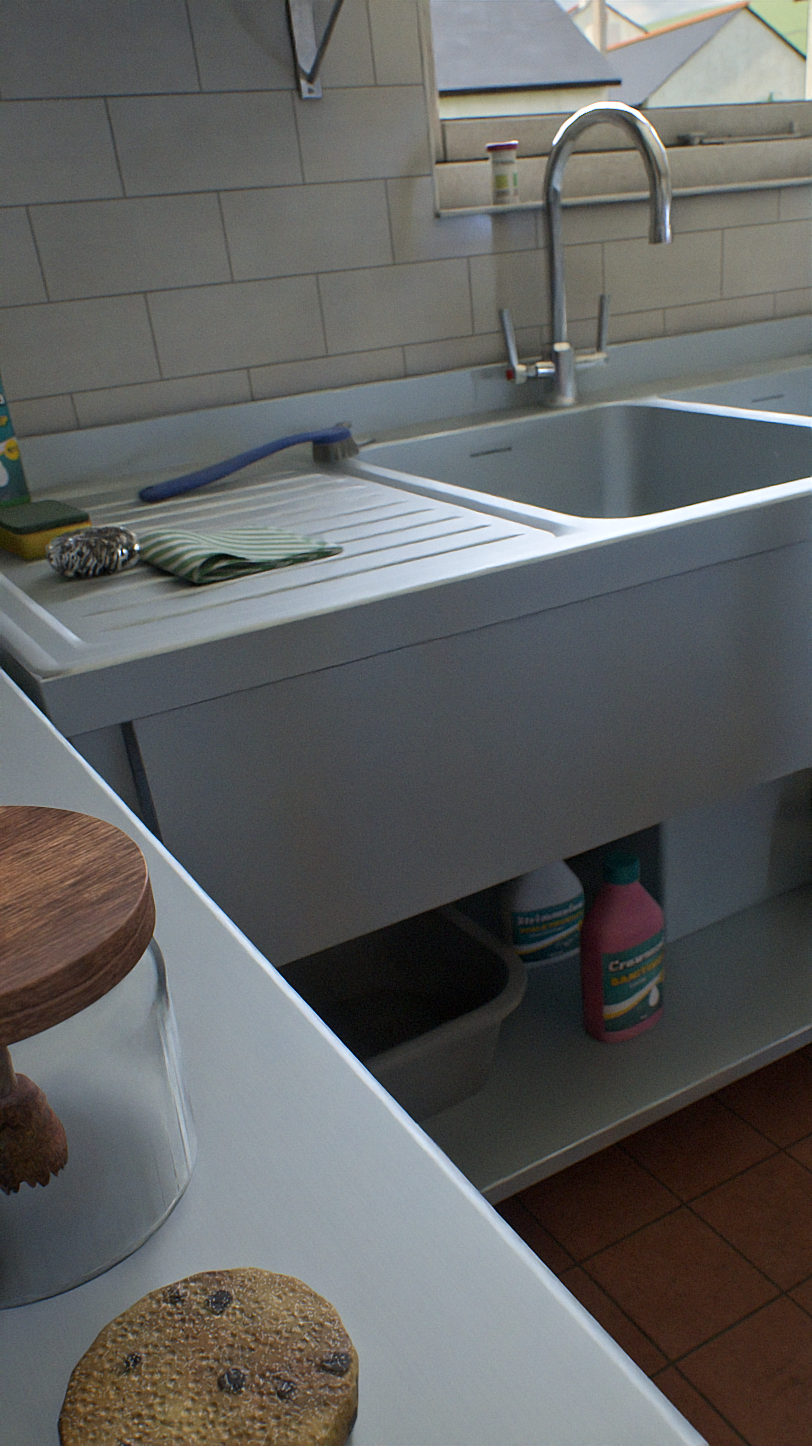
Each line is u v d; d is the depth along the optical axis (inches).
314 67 48.54
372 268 54.05
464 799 36.75
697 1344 46.97
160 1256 12.05
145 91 46.65
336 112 50.62
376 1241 12.00
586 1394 10.29
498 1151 47.51
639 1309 48.65
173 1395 10.06
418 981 56.91
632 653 37.96
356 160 51.82
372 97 51.14
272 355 53.25
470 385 58.12
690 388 60.85
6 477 44.70
